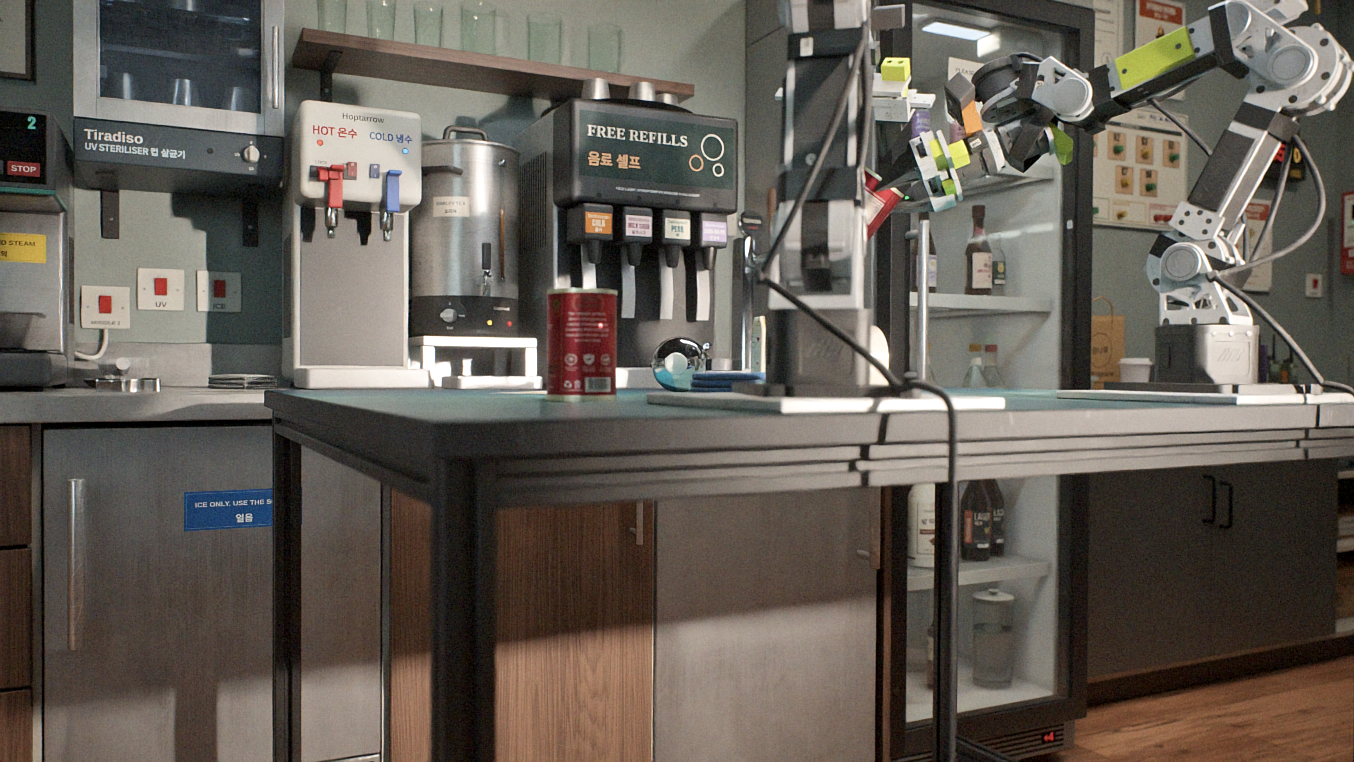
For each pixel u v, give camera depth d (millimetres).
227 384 1866
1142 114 3346
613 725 1844
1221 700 2898
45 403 1437
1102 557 2752
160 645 1527
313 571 1623
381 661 1684
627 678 1855
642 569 1865
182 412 1515
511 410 782
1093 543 2736
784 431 739
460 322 2053
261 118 1892
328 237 1851
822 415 755
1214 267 1126
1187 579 2906
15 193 1625
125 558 1505
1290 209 3716
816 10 913
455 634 636
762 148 2608
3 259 1775
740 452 733
